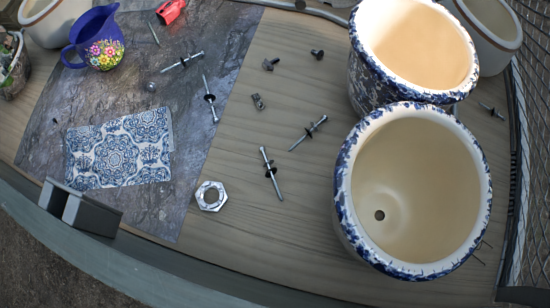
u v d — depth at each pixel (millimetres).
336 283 457
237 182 518
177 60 604
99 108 578
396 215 476
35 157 551
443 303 428
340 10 633
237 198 509
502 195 481
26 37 694
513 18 437
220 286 210
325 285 457
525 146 454
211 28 628
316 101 560
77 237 192
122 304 947
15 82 564
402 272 280
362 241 293
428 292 439
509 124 540
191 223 498
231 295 180
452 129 333
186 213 504
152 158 535
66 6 531
